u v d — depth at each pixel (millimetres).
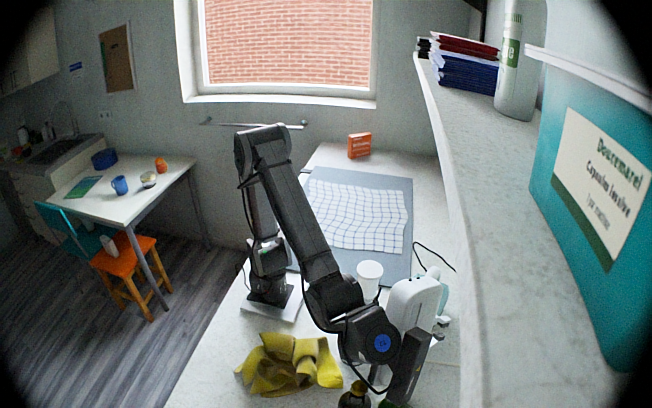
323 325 432
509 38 332
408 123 1443
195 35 1543
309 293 438
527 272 143
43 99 1890
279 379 583
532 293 131
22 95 1926
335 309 430
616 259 93
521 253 156
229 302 763
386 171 1340
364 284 671
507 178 230
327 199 1140
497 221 181
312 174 1294
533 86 344
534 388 89
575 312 117
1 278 1737
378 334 373
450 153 265
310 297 440
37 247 2142
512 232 171
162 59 1509
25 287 1723
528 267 146
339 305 432
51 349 1350
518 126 357
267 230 636
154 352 1506
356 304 450
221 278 2020
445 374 591
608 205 103
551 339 107
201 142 1790
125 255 1519
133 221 1408
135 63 1552
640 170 76
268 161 477
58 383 1173
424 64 773
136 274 1867
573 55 338
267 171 475
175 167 1738
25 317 1489
